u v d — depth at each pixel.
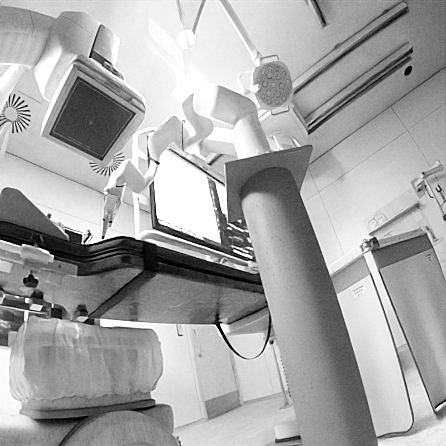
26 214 0.564
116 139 1.170
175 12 1.952
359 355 1.021
